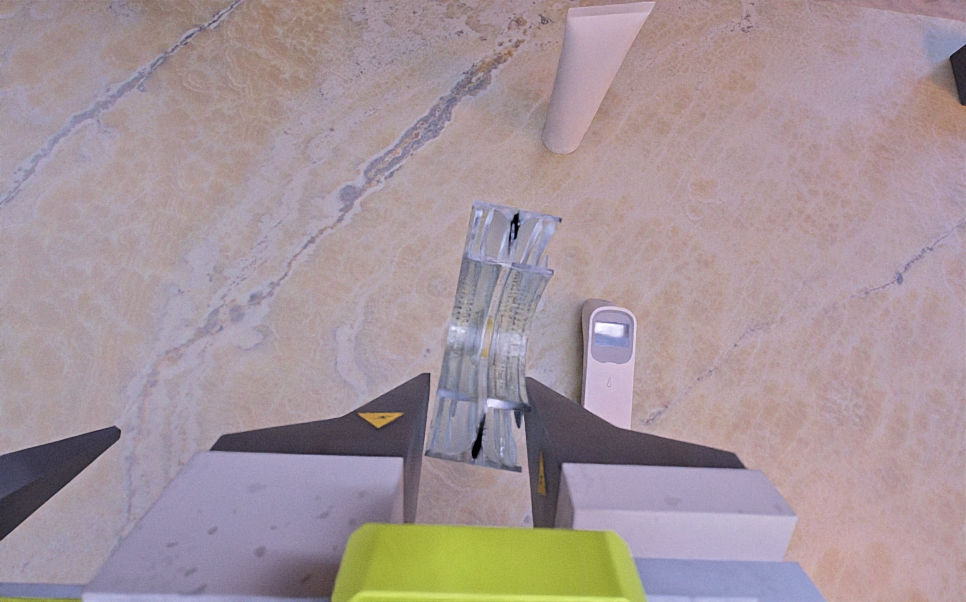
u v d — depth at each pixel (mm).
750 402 406
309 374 387
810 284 442
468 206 441
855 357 424
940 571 376
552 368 402
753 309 431
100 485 353
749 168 475
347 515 74
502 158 458
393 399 121
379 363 393
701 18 529
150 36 471
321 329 398
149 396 373
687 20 526
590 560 55
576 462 92
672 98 494
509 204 444
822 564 372
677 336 418
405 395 125
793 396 410
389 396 123
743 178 471
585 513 78
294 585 63
